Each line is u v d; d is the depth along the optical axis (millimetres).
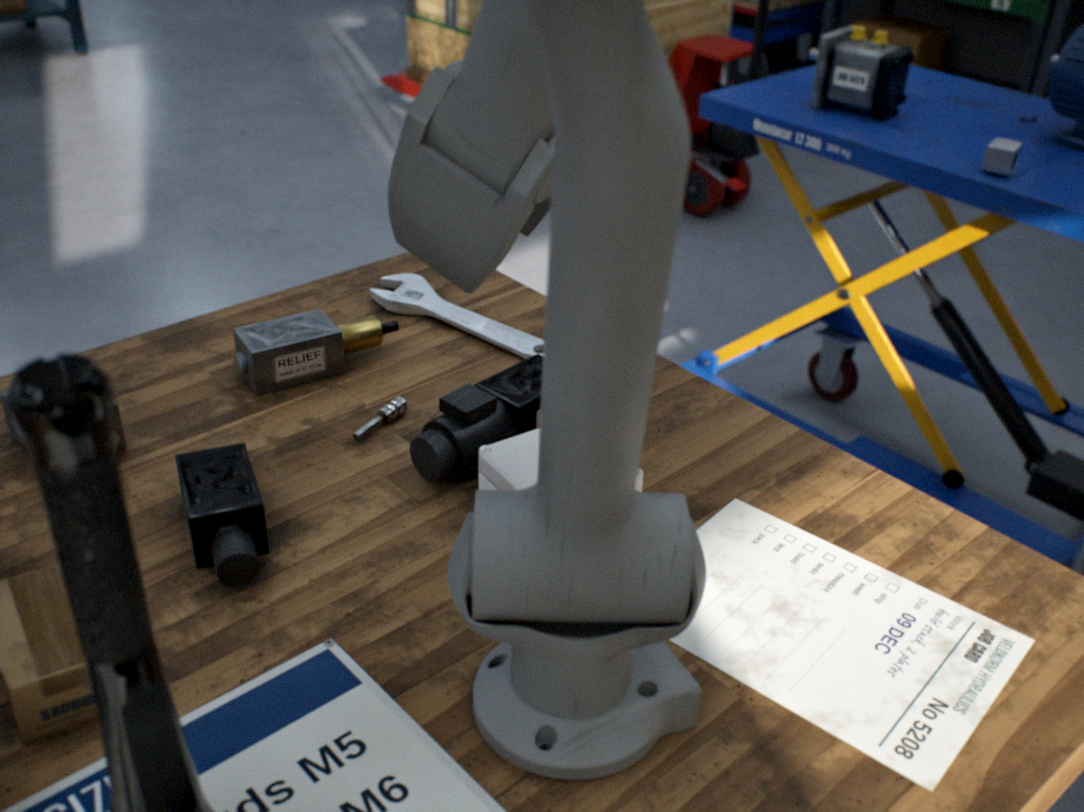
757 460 822
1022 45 4298
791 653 651
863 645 659
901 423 2495
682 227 3426
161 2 5808
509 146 597
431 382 904
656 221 365
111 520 375
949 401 2583
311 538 730
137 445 815
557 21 308
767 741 595
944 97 2007
